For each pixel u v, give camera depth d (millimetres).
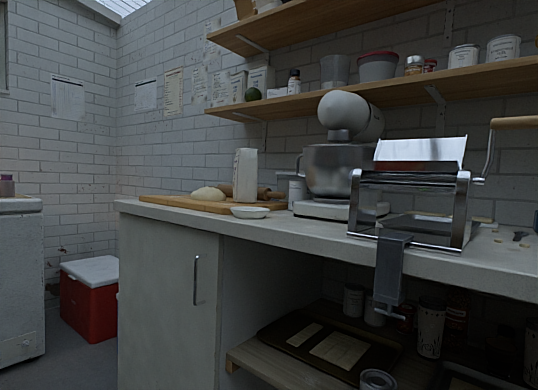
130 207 1030
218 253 792
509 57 779
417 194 1037
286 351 827
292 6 1038
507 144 882
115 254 2465
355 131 863
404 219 857
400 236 504
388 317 1110
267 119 1411
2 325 1429
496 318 910
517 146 868
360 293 1082
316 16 1094
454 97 925
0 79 1892
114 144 2398
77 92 2166
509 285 400
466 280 430
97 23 2232
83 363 1568
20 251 1460
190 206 920
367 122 871
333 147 772
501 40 785
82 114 2202
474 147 932
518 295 395
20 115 1928
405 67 866
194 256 854
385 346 903
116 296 1642
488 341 805
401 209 1071
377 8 1026
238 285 859
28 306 1502
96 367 1541
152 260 993
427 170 493
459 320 873
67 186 2166
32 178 2004
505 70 695
